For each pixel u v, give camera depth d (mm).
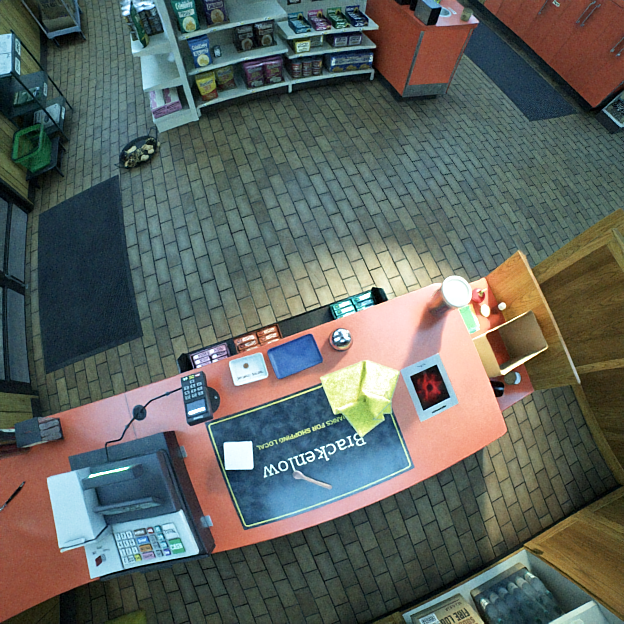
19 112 2249
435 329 1149
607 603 1111
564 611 1359
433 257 2259
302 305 2143
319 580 1592
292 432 1039
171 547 769
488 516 1692
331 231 2314
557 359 1162
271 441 1029
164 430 1034
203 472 993
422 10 1914
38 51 3103
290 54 2435
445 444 1020
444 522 1696
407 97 2753
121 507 727
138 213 2374
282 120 2679
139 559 750
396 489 976
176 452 971
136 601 1516
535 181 2542
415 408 1063
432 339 1137
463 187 2471
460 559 1608
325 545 1671
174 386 1082
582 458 1781
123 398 1064
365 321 1158
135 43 1898
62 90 3010
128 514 783
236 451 988
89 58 3214
